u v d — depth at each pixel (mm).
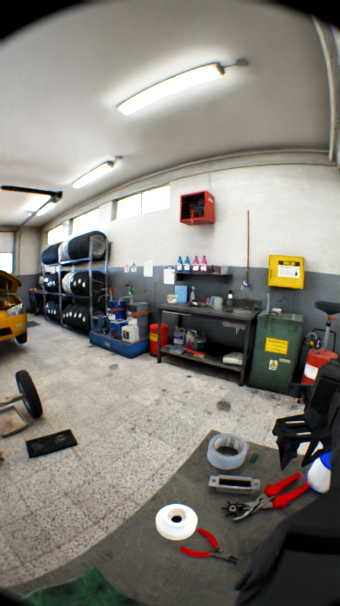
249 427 1687
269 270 2412
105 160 2703
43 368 2606
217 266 3015
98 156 2535
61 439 1342
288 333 2099
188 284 3335
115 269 4239
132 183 3656
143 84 1096
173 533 242
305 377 1992
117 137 2080
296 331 2043
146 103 1423
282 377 2193
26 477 876
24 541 381
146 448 1436
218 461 450
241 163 2450
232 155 2463
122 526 266
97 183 3606
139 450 1406
